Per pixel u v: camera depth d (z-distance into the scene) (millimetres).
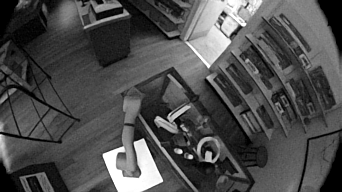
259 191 899
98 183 1171
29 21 1188
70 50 1826
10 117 923
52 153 1099
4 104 909
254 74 1486
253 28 1299
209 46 2916
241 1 2689
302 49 775
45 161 1002
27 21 1132
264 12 1021
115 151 713
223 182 710
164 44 2477
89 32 1127
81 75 1707
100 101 1642
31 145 984
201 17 2104
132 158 334
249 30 1370
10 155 697
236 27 3071
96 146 1376
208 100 2163
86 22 1017
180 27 2507
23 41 1363
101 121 1534
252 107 1729
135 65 2061
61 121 1331
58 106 1394
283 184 700
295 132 1127
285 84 1093
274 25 894
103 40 1387
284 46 1030
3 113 850
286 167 849
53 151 1118
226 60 2025
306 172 537
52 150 1116
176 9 2140
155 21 2598
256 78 1478
